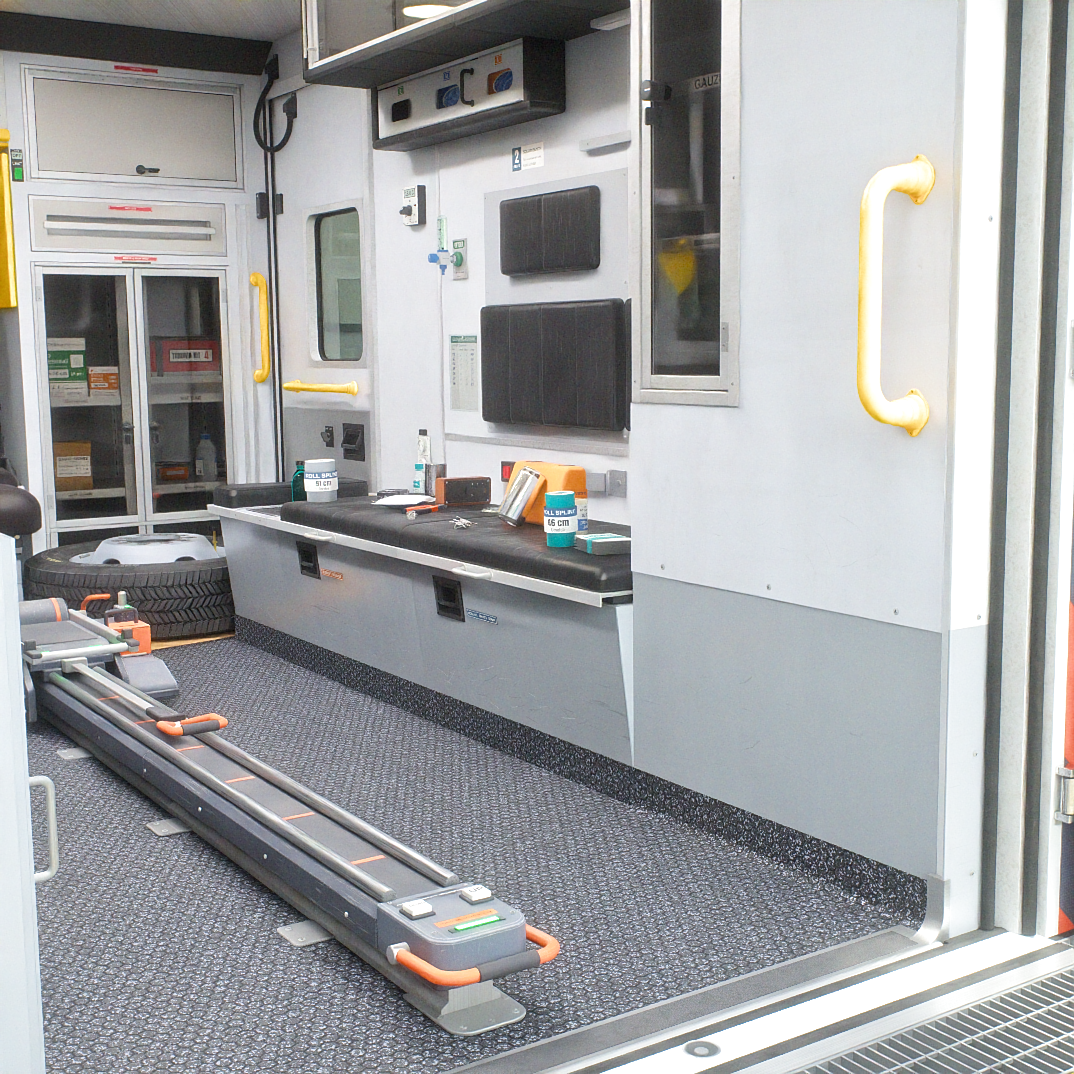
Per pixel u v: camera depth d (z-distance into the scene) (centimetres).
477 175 402.4
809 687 234.7
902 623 216.7
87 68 485.5
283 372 525.4
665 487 261.3
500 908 196.0
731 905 228.6
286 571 401.4
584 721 288.4
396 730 335.4
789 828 241.3
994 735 213.2
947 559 208.9
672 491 259.8
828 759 232.4
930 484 210.0
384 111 421.4
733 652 249.7
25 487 493.1
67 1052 183.5
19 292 480.8
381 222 451.4
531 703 304.3
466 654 323.8
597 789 287.3
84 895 236.2
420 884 207.3
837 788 231.3
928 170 204.3
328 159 481.4
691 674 259.8
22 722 140.5
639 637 271.8
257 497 426.5
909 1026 187.9
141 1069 178.9
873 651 222.3
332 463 389.3
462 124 384.7
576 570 277.0
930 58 203.7
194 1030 188.9
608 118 350.7
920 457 211.1
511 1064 178.7
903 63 207.8
